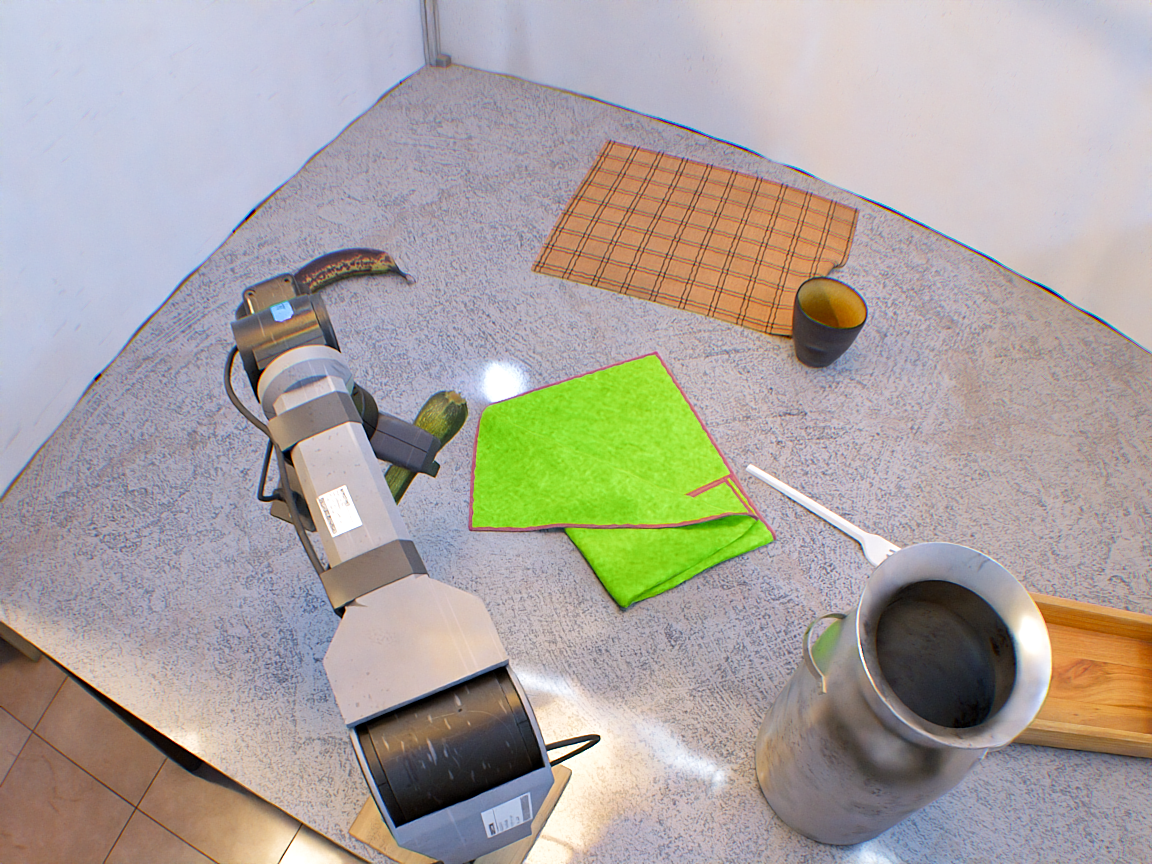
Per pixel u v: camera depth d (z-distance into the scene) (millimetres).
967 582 628
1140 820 848
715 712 891
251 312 569
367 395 657
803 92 1059
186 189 998
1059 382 1056
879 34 911
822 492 982
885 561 615
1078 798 858
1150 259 964
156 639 915
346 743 878
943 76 920
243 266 1106
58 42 676
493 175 1168
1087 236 1004
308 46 1026
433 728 422
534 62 1222
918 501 981
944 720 794
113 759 1693
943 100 953
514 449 984
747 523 945
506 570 944
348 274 1078
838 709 659
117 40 742
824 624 926
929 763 635
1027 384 1052
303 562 946
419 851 456
